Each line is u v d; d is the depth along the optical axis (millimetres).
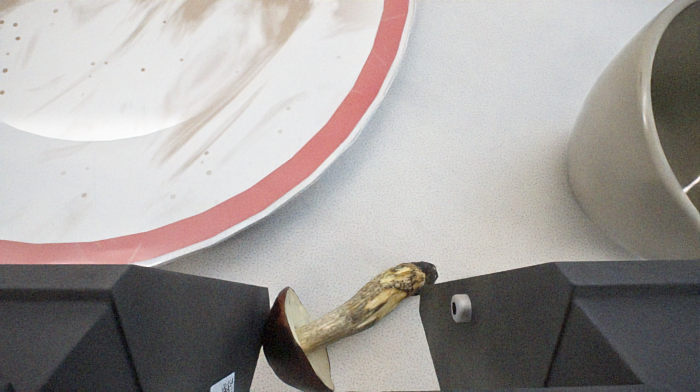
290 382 112
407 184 157
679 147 161
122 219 130
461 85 169
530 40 177
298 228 149
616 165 109
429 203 156
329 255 148
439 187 158
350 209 153
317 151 138
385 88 144
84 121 146
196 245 126
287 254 147
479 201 158
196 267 143
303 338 120
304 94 148
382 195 155
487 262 153
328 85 148
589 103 126
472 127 165
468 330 83
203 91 153
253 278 144
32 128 143
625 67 109
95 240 126
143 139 145
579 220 160
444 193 157
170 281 58
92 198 133
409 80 167
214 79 154
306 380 108
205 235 127
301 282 145
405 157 159
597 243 159
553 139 167
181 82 153
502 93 170
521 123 167
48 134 144
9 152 137
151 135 146
